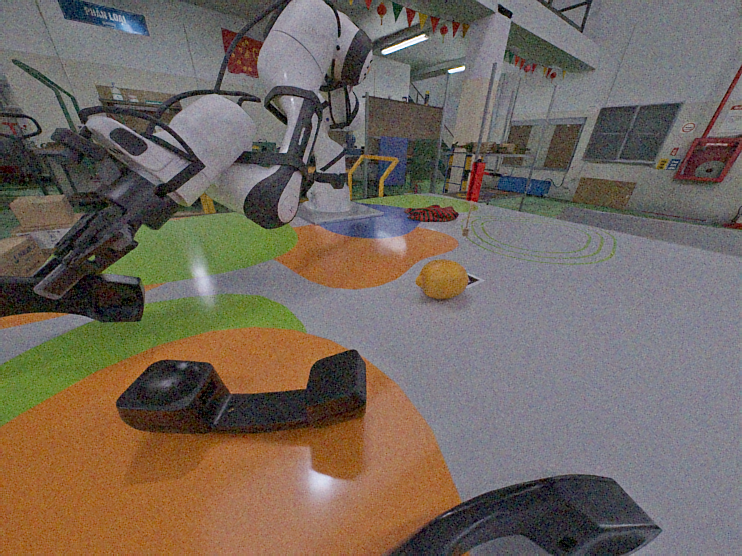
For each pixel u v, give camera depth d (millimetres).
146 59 4041
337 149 906
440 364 332
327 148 892
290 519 190
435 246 726
